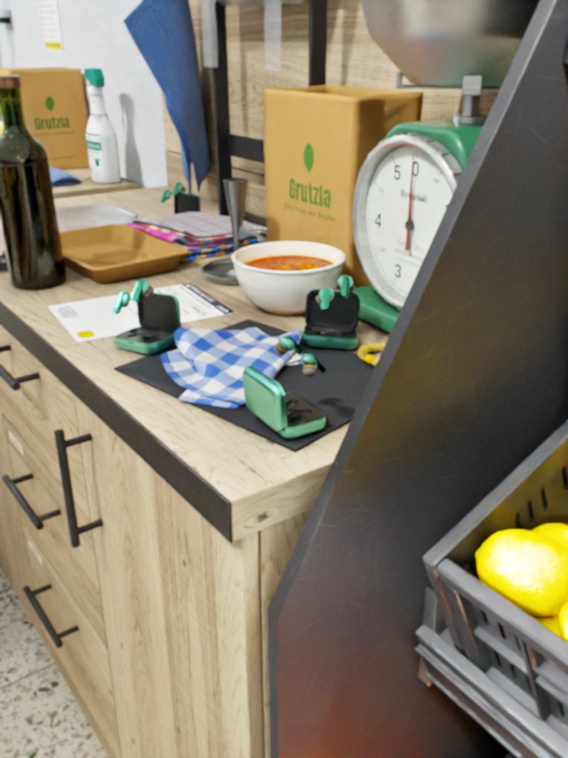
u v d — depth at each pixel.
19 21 2.417
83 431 0.959
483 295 0.609
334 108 1.010
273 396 0.655
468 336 0.616
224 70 1.393
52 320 0.980
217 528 0.630
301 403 0.718
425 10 0.726
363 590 0.651
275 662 0.619
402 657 0.724
